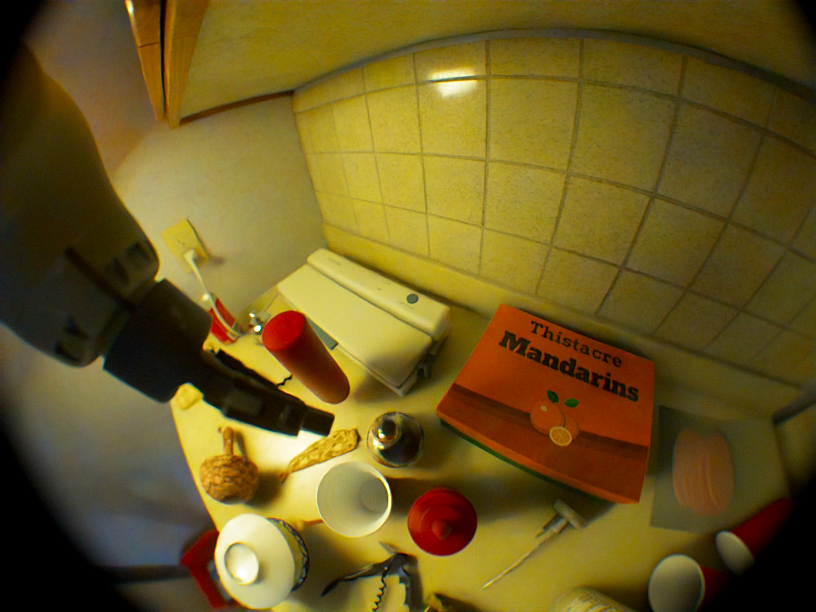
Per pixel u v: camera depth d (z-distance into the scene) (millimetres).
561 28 158
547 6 116
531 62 196
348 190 519
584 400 212
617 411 188
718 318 171
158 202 292
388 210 475
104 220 56
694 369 208
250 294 528
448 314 380
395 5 130
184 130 294
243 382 92
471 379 263
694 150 134
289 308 510
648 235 211
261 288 553
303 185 583
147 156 248
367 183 467
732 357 162
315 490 210
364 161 437
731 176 113
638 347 270
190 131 305
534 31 177
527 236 324
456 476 228
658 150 162
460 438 272
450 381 350
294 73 294
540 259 330
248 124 405
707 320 185
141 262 78
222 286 456
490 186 317
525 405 225
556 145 234
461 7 138
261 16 96
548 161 250
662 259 209
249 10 82
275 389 131
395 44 247
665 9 60
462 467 238
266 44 147
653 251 214
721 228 141
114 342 55
